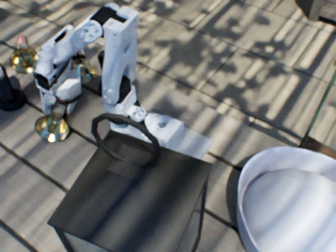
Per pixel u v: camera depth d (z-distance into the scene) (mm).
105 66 503
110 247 343
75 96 666
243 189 592
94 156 406
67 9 2274
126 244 339
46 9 2275
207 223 566
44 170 631
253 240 479
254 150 655
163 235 338
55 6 2296
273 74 1875
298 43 2037
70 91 634
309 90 1799
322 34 2089
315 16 2141
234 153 651
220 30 2120
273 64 1925
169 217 348
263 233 503
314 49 2003
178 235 349
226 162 646
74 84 633
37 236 554
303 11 2241
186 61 1947
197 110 719
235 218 571
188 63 1936
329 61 1937
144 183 339
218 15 2218
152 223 334
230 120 701
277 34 2091
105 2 2323
